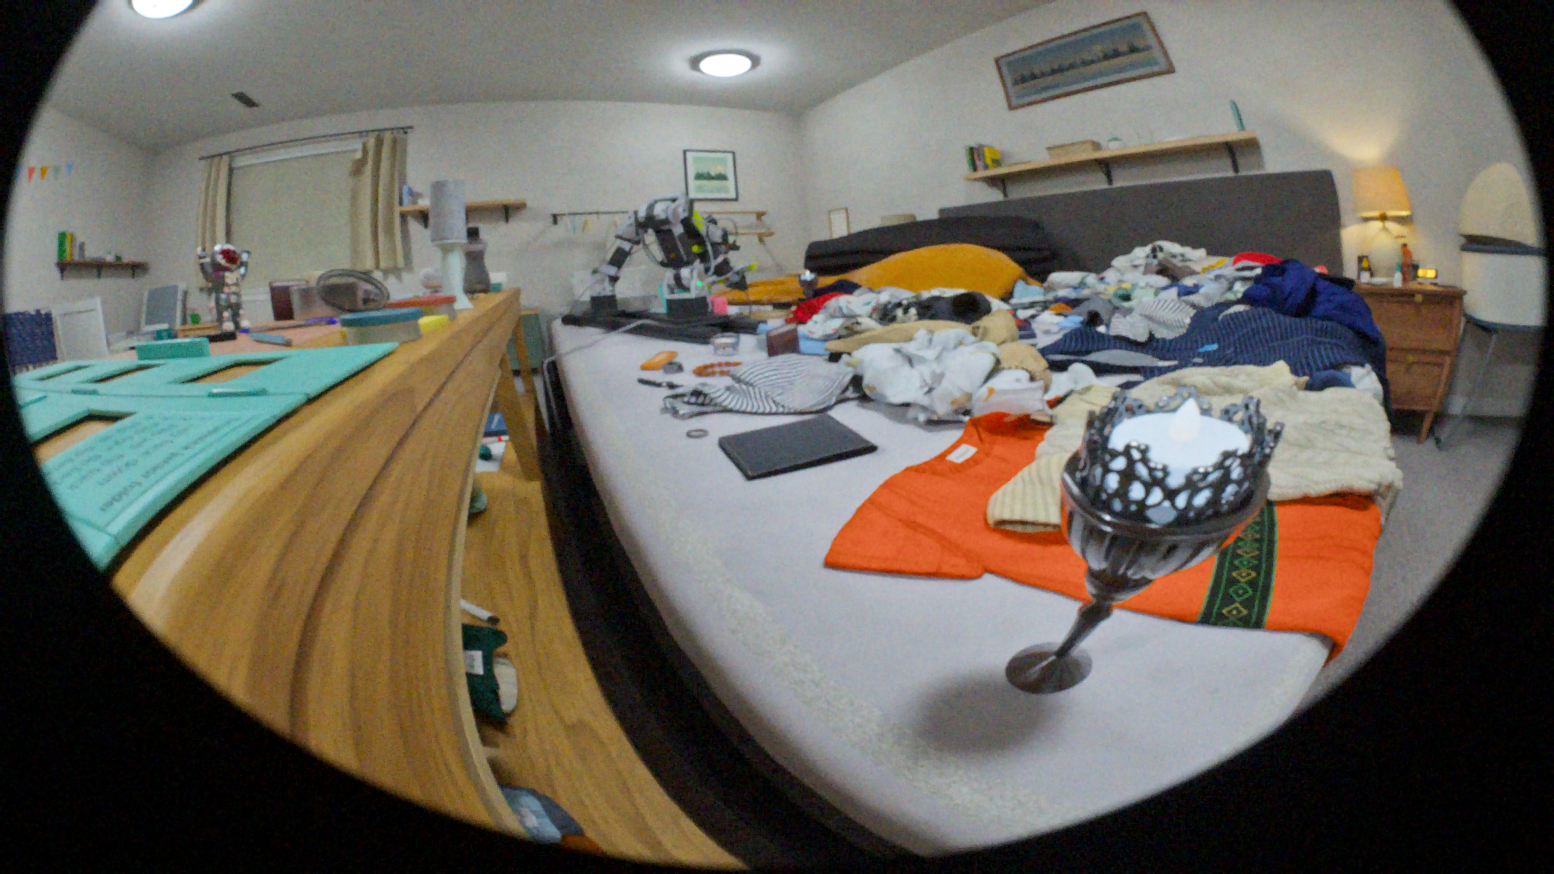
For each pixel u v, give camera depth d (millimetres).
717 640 148
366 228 2357
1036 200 2001
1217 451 66
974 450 329
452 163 2640
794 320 1157
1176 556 55
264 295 1969
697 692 373
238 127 1640
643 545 249
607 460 384
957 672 99
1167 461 69
